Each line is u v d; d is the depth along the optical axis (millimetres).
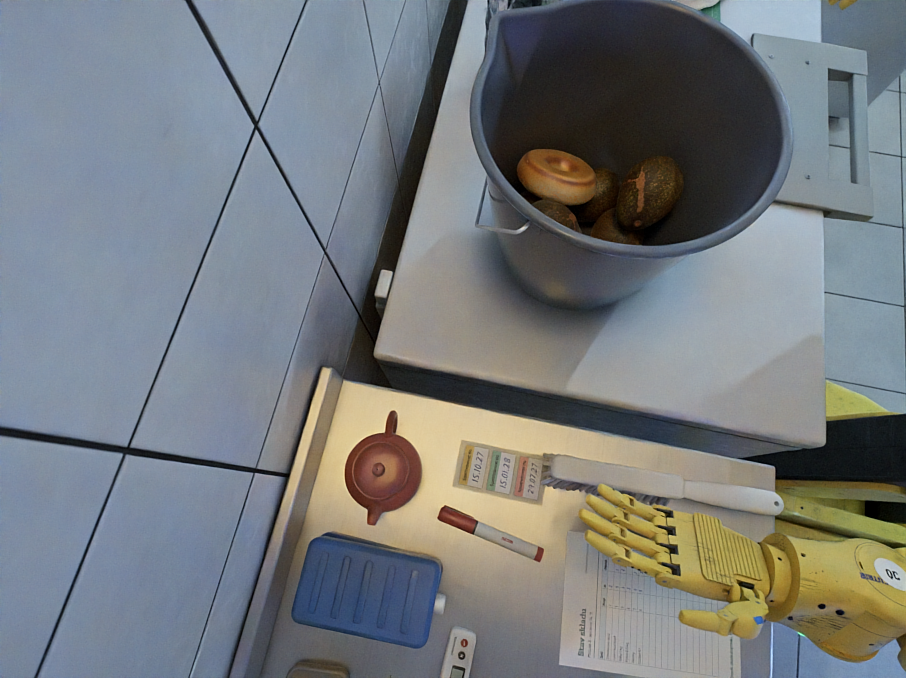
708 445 804
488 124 537
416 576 547
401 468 585
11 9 193
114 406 288
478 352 692
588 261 489
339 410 667
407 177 897
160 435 336
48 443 249
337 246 605
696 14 514
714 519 490
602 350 693
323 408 615
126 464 308
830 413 1141
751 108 512
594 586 602
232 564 486
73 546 278
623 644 584
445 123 807
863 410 1143
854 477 814
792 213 758
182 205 313
